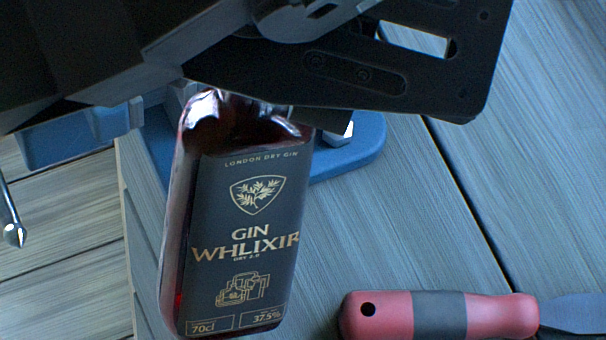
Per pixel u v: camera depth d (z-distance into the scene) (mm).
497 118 844
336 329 789
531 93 851
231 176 576
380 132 824
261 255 618
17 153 1858
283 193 593
